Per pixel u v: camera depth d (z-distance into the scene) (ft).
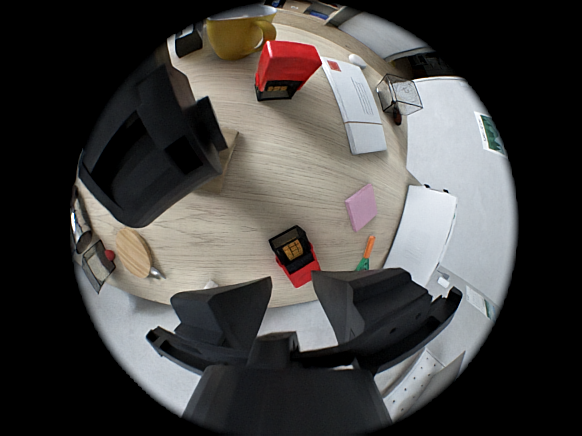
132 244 0.371
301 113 0.537
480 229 1.000
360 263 1.060
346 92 0.514
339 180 0.737
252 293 0.251
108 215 0.256
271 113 0.494
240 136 0.490
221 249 0.624
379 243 1.110
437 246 0.837
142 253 0.412
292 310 0.993
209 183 0.478
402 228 1.268
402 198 1.227
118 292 0.351
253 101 0.442
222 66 0.289
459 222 1.688
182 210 0.494
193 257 0.577
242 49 0.213
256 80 0.317
